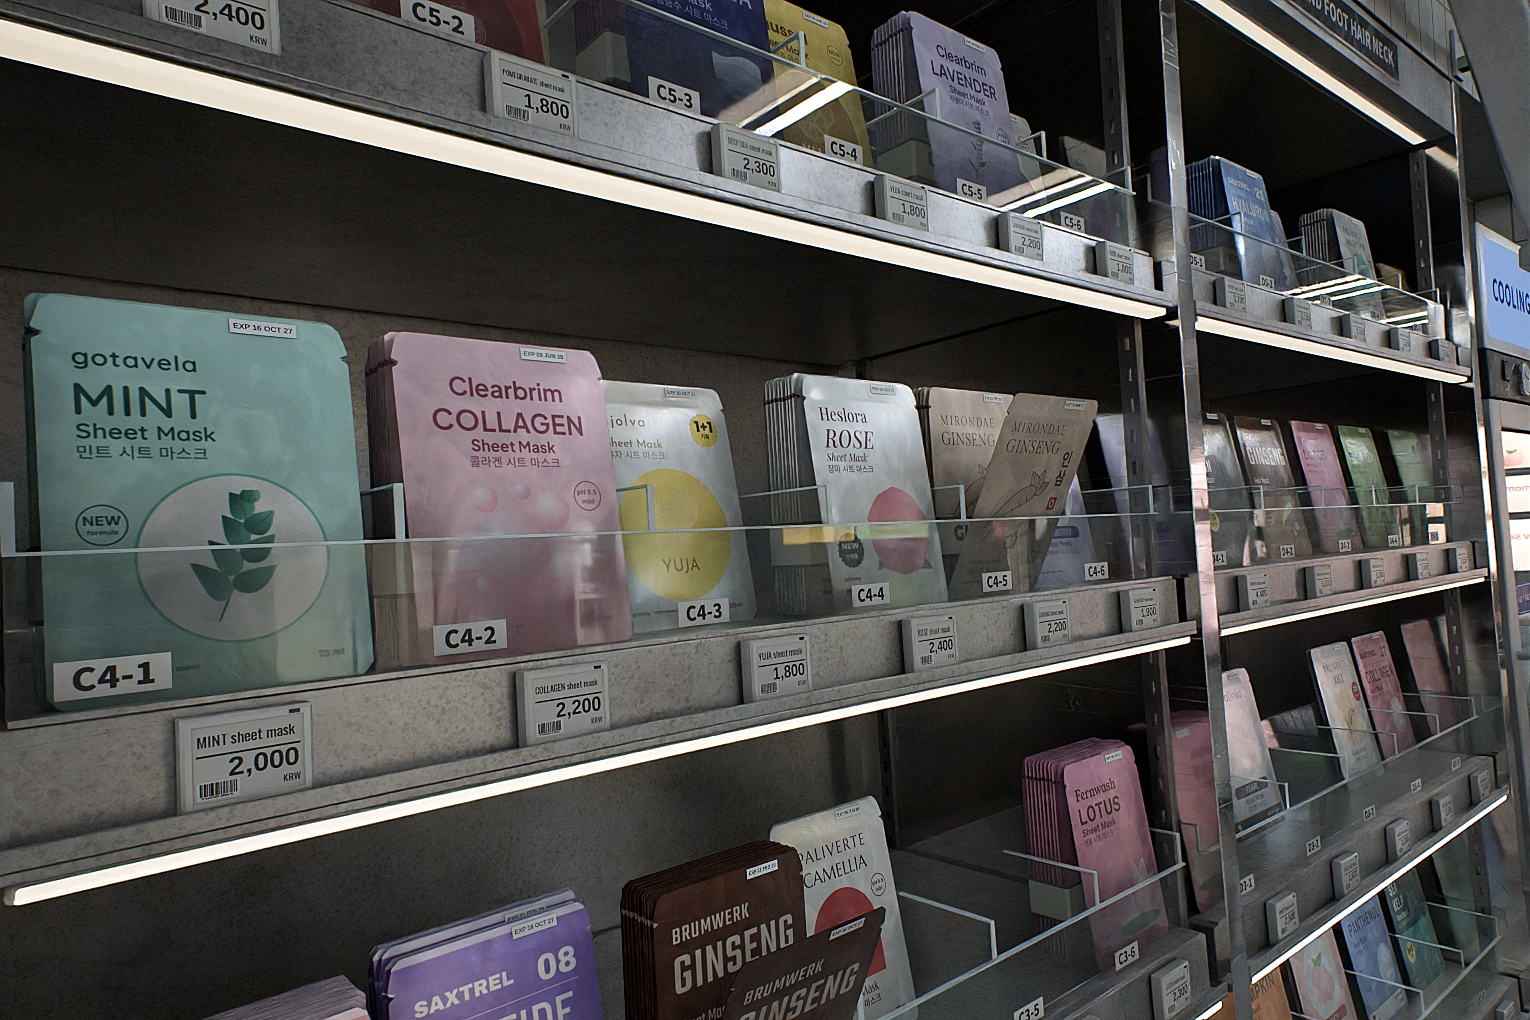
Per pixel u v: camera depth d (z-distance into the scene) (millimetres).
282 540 431
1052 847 841
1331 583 1096
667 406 662
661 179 523
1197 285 958
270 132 505
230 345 434
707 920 587
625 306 879
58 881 340
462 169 561
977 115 797
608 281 798
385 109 428
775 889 623
